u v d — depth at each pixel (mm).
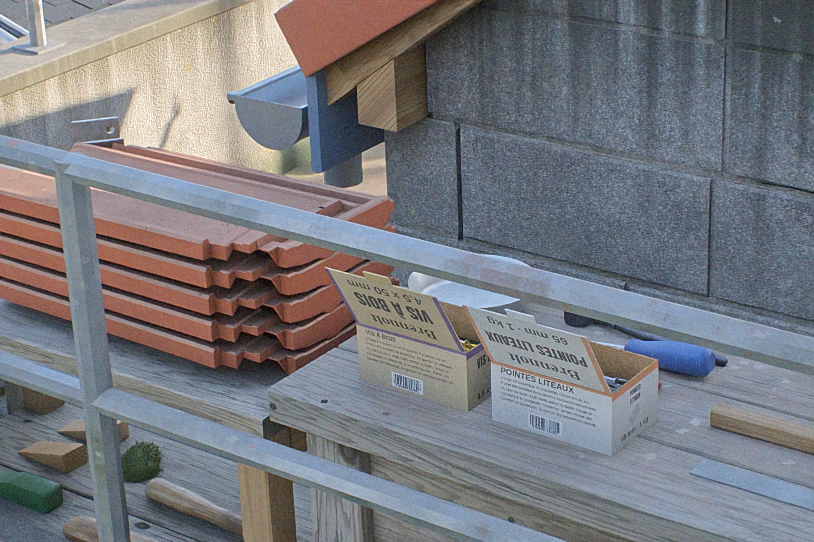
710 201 2991
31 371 2094
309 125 3298
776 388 2011
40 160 1955
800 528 1762
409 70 3203
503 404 1958
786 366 1505
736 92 2892
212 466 2683
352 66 3227
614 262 3137
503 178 3214
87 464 2702
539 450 1913
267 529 2142
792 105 2843
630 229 3095
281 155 4801
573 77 3060
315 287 2134
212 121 4565
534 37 3078
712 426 1942
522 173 3186
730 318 1535
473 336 2070
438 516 1793
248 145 4690
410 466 1970
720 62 2891
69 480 2663
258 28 4628
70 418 2829
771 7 2805
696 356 2019
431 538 2042
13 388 2897
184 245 2100
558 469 1877
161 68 4385
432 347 1989
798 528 1762
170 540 2510
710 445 1908
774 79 2846
